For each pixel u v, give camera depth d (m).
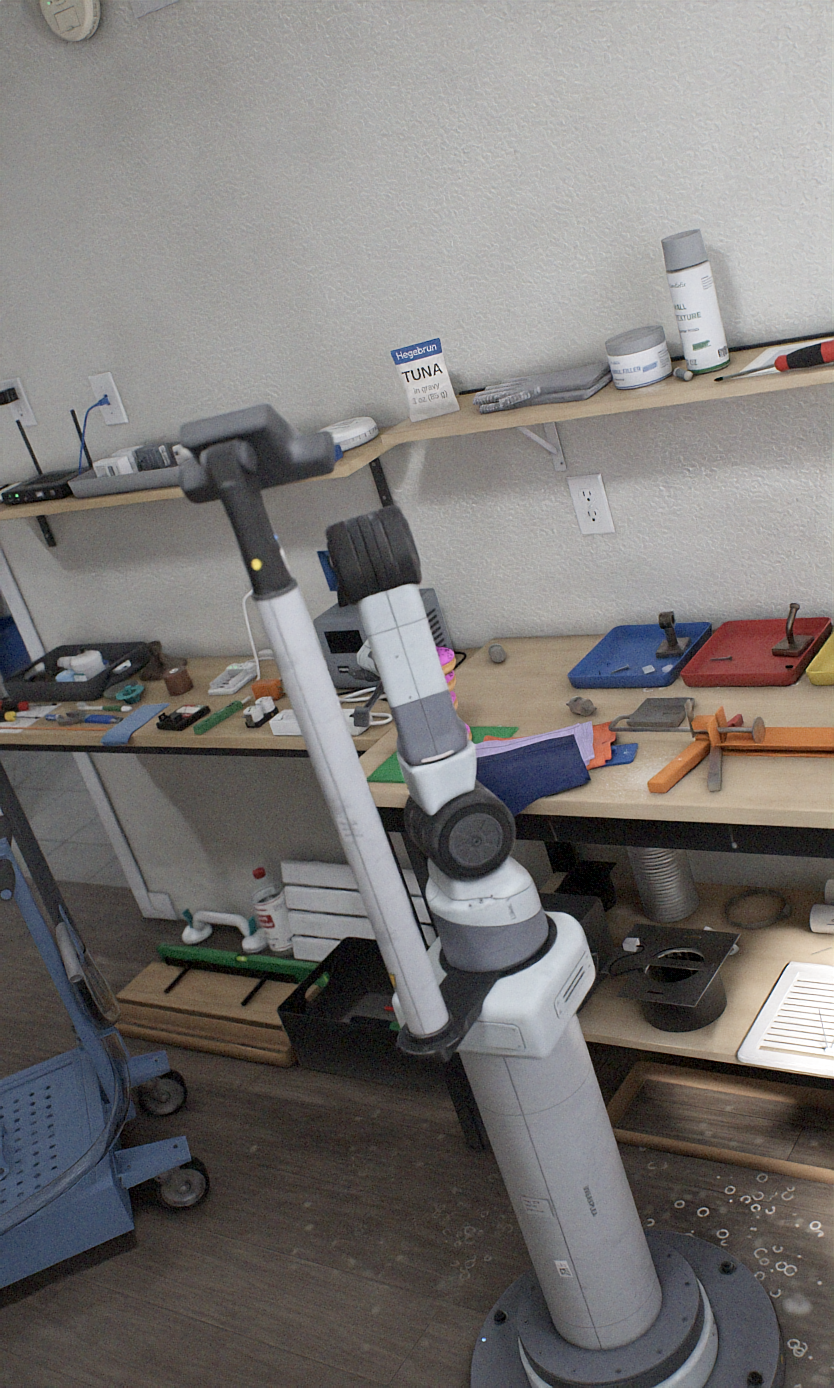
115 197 2.878
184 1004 3.507
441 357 2.501
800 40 2.072
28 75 2.846
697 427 2.450
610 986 2.628
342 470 2.592
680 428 2.468
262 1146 2.988
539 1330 2.173
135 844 3.933
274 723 2.812
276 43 2.521
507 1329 2.313
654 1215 2.506
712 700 2.365
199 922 3.821
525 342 2.546
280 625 1.565
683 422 2.459
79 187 2.915
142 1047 3.459
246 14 2.525
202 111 2.671
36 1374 2.589
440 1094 2.974
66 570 3.523
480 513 2.779
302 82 2.531
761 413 2.377
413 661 1.750
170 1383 2.479
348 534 1.693
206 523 3.188
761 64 2.116
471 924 1.856
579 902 2.677
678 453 2.493
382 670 1.752
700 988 2.397
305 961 3.599
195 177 2.751
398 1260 2.585
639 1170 2.614
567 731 2.381
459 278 2.554
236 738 2.887
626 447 2.541
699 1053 2.402
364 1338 2.445
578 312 2.464
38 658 3.592
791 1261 2.332
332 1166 2.868
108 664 3.523
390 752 2.549
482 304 2.555
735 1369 2.125
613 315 2.432
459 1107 2.755
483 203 2.459
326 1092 3.091
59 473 3.185
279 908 3.599
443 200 2.497
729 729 2.174
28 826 3.533
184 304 2.918
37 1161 2.861
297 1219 2.758
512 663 2.759
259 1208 2.818
